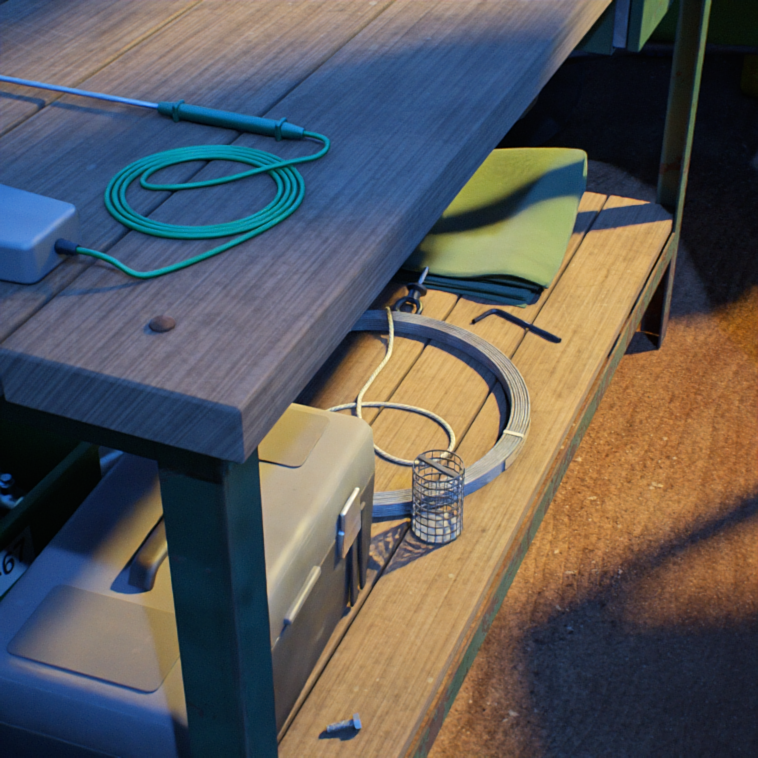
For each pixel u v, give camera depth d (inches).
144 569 44.25
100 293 29.15
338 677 50.63
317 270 29.88
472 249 74.03
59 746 42.39
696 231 95.60
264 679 33.41
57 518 54.11
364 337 69.01
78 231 30.38
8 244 28.90
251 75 38.53
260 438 26.95
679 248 93.65
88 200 32.55
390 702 49.65
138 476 48.99
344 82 38.10
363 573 53.61
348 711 49.32
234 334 27.85
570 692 61.69
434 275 73.08
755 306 87.73
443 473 55.30
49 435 56.85
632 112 111.60
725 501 72.16
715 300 88.31
